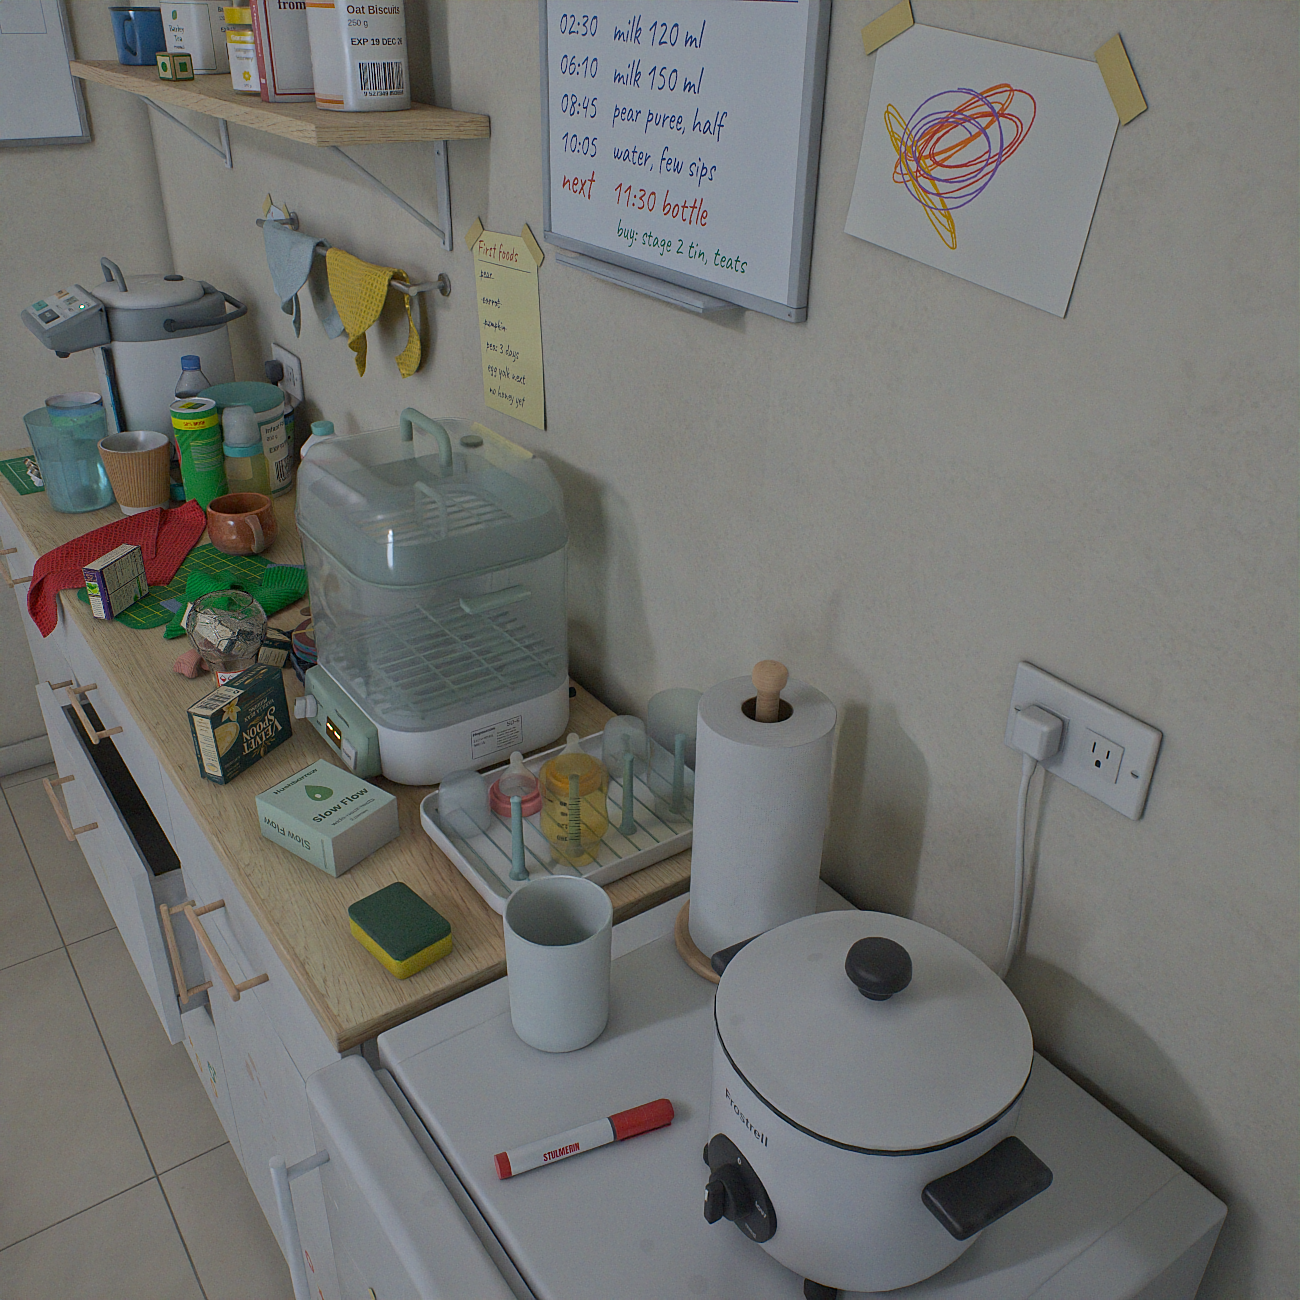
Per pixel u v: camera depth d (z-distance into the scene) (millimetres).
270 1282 1687
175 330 1966
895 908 1104
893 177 877
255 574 1713
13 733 2707
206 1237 1745
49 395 2467
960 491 906
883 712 1045
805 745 928
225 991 1425
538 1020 949
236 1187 1817
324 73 1311
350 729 1261
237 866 1160
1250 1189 858
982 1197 717
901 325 910
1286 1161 826
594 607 1418
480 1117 911
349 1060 961
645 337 1188
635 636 1358
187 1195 1804
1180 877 835
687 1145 892
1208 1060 858
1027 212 792
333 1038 985
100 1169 1840
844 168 915
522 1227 831
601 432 1302
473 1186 862
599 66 1115
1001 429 859
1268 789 762
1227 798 788
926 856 1049
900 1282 776
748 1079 751
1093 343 780
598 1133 882
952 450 902
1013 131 785
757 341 1051
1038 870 944
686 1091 936
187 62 1637
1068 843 911
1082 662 855
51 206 2332
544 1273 802
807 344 1000
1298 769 742
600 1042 977
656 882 1152
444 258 1495
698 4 984
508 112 1284
